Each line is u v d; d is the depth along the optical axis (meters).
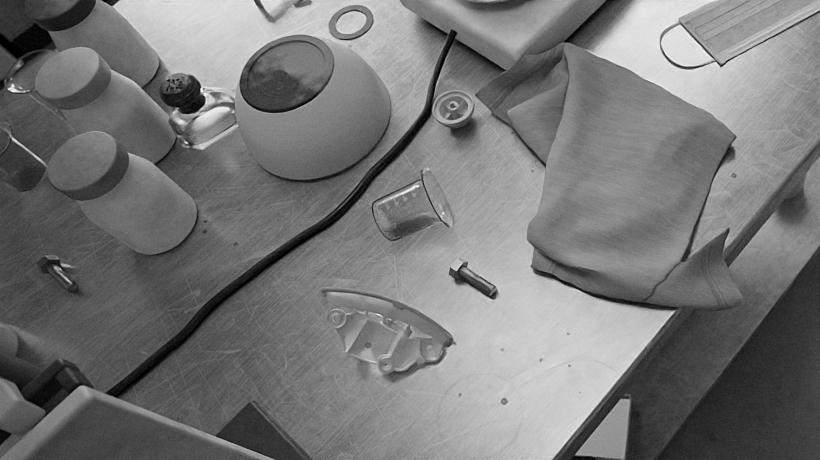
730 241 0.613
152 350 0.629
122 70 0.742
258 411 0.580
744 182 0.637
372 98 0.684
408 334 0.586
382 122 0.700
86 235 0.692
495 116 0.700
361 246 0.652
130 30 0.740
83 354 0.635
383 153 0.696
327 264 0.648
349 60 0.675
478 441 0.561
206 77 0.767
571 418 0.561
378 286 0.632
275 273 0.649
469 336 0.601
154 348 0.630
